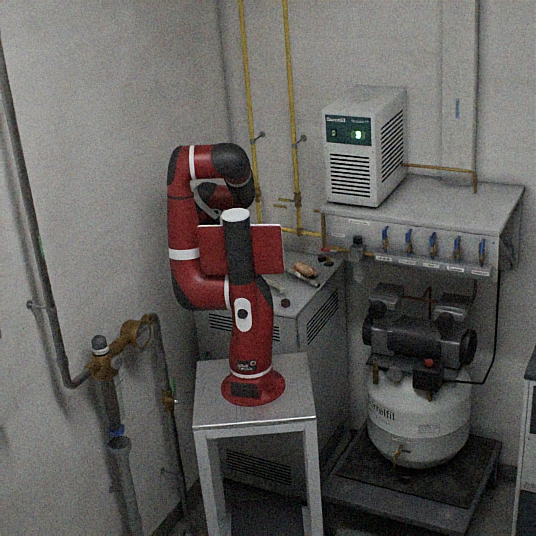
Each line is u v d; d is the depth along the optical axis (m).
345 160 2.842
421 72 2.975
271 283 3.225
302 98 3.233
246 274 2.538
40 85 2.417
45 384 2.628
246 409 2.657
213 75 3.261
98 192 2.732
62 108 2.517
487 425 3.500
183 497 3.332
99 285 2.808
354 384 3.725
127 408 3.057
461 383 3.131
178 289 2.666
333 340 3.460
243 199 2.838
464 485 3.235
